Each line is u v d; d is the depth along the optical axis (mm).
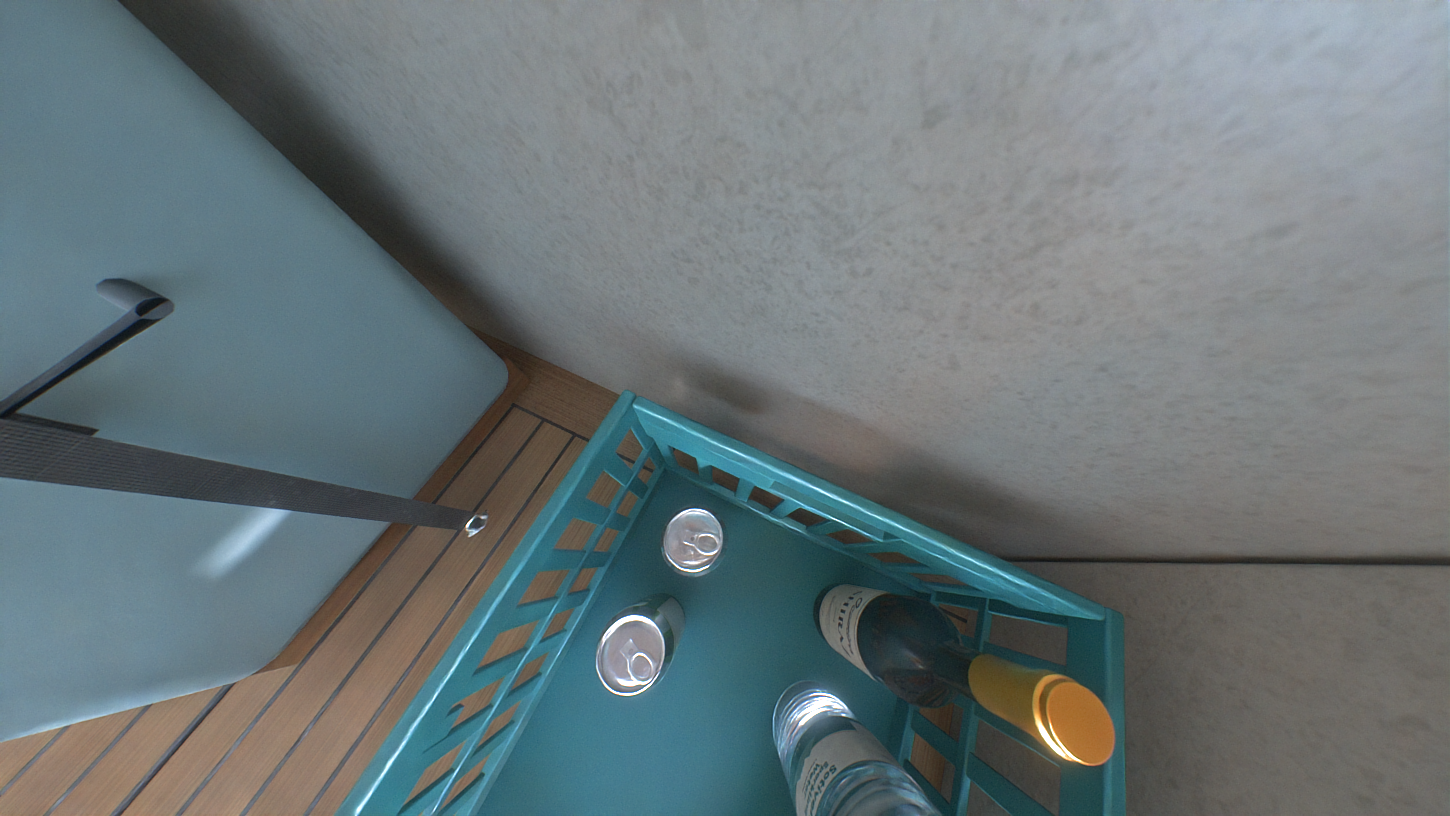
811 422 337
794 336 237
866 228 153
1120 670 215
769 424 384
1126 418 179
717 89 132
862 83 113
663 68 134
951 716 398
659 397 465
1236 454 170
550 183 212
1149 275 124
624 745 361
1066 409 191
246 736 355
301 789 342
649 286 259
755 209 168
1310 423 143
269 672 376
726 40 118
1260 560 229
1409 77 75
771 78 122
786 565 440
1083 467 225
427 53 172
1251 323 123
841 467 402
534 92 165
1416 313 104
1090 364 163
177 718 357
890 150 125
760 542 449
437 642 396
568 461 487
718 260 207
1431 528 160
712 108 138
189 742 351
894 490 393
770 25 111
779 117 131
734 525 455
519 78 162
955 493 335
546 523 229
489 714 277
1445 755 148
